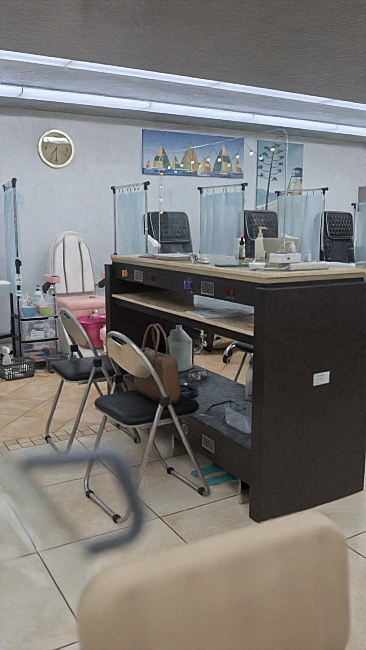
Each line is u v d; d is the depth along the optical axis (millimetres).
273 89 4211
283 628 781
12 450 3151
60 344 5375
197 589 727
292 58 3409
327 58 3403
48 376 4684
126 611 686
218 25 2840
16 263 5048
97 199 6251
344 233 7451
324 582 821
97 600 680
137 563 721
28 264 5977
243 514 2459
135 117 6199
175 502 2567
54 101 5363
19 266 5070
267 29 2896
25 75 4406
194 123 6576
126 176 6382
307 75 3803
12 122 5673
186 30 2915
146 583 699
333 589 825
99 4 2560
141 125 6378
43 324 4867
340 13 2662
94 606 678
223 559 748
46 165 5912
